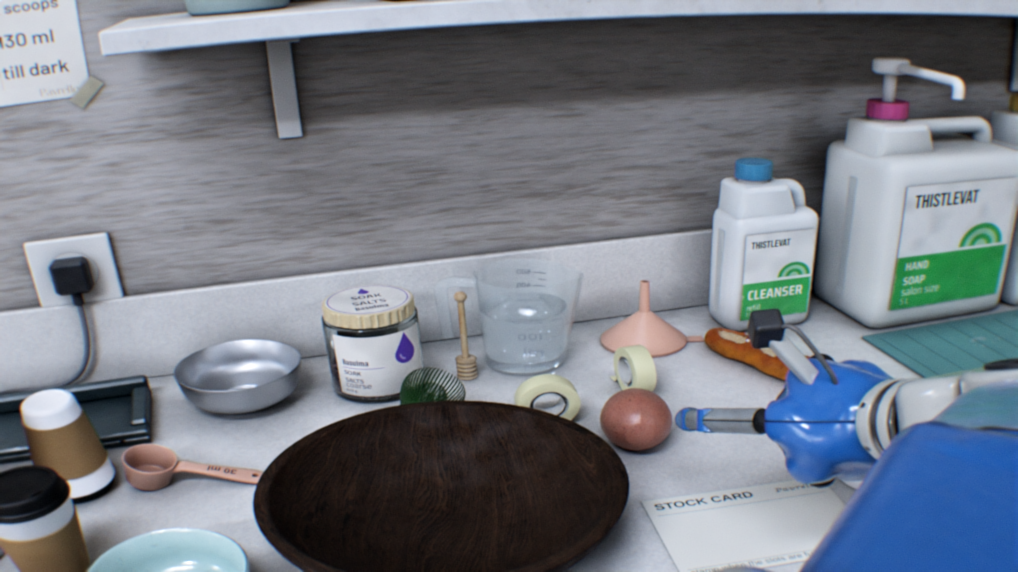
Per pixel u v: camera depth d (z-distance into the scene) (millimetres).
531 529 657
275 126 876
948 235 948
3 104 795
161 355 941
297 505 649
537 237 1001
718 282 997
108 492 740
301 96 869
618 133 969
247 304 940
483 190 961
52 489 573
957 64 1034
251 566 644
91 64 803
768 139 1016
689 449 780
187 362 891
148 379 947
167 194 878
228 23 638
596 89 940
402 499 701
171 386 930
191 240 906
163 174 868
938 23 1002
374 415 733
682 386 892
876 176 923
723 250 974
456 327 1014
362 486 701
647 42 929
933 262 960
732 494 710
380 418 733
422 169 934
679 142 991
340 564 599
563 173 974
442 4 671
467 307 1006
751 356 912
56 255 867
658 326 970
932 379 470
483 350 989
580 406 862
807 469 542
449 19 677
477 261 983
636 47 929
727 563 627
